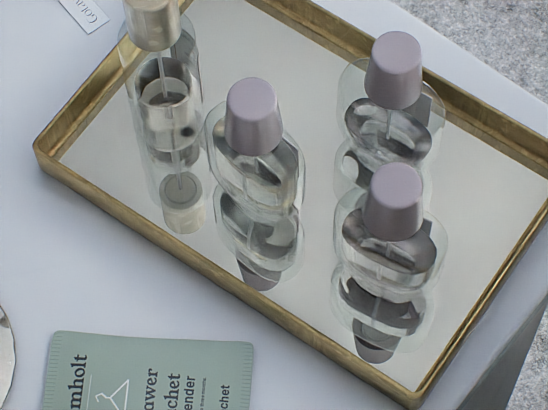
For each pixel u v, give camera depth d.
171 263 0.841
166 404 0.798
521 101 0.881
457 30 1.790
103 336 0.818
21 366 0.816
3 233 0.851
